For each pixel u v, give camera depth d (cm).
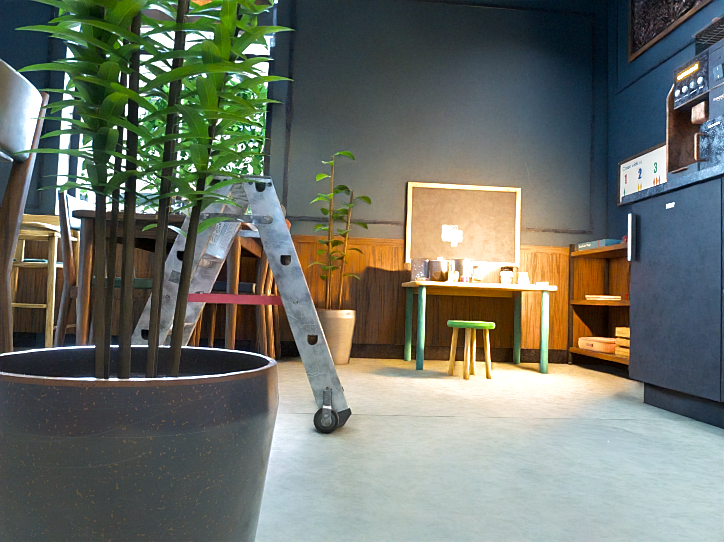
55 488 43.5
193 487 47.4
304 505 104.3
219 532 50.2
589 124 386.5
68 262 249.8
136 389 44.8
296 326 165.0
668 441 164.6
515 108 382.9
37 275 353.0
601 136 386.7
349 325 326.7
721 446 160.3
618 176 367.3
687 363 193.8
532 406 214.6
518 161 381.2
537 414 199.3
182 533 47.2
